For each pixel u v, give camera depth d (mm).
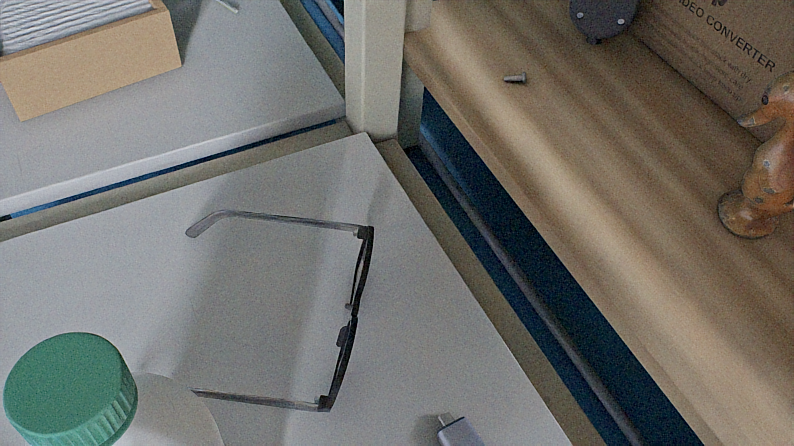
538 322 670
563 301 686
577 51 661
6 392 226
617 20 636
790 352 463
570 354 638
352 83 607
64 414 222
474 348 489
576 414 483
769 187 492
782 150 480
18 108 605
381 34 555
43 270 517
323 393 464
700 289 492
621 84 632
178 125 620
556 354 649
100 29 602
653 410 617
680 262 507
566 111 606
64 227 543
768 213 514
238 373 470
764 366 455
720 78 604
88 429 223
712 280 498
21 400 225
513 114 602
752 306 485
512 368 480
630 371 640
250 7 736
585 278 502
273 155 626
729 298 488
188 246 536
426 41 662
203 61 677
